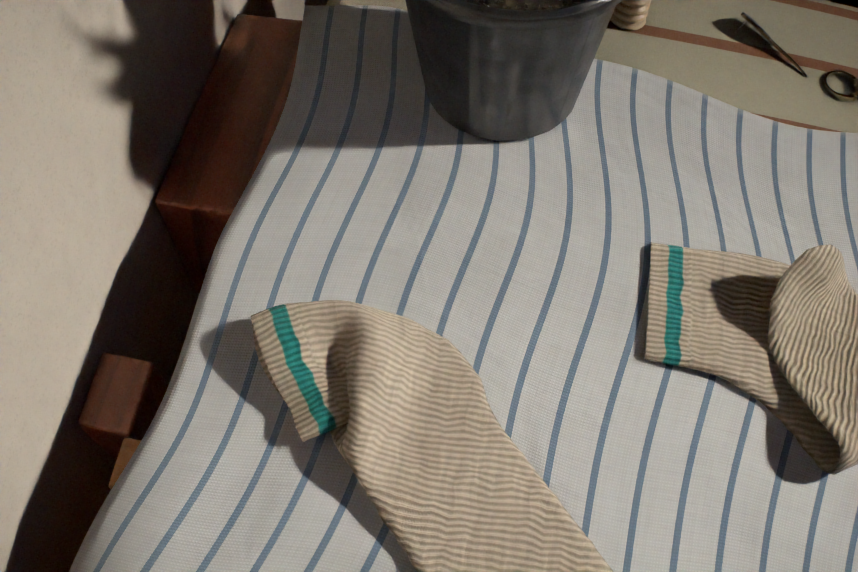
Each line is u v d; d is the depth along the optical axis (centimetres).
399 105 39.5
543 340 33.6
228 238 35.5
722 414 32.0
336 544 29.5
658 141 38.6
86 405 36.5
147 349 43.9
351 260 35.3
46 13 28.5
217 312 34.0
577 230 36.1
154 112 39.7
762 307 34.0
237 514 29.9
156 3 37.5
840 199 37.2
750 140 38.7
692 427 31.7
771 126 39.2
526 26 30.0
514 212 36.6
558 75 34.1
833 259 32.8
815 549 29.3
